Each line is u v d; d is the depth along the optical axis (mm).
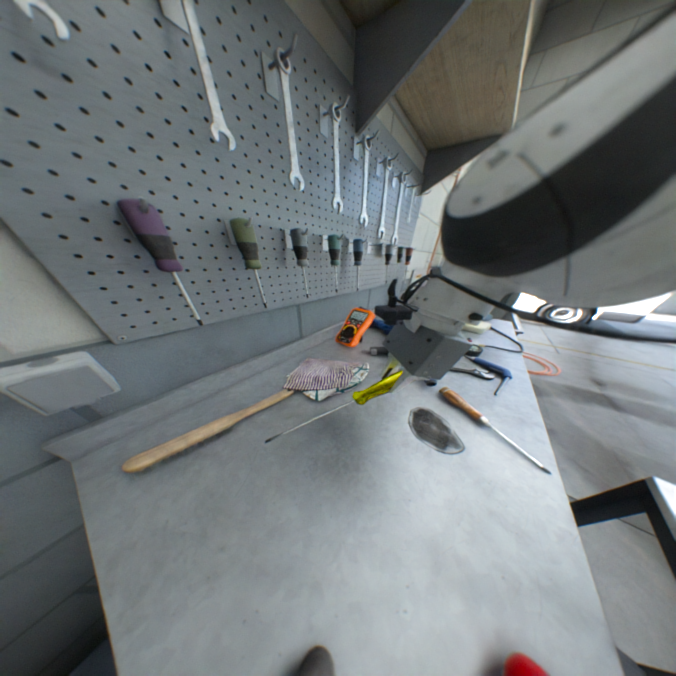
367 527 232
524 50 400
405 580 195
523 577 200
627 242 87
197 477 275
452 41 387
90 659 320
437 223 1305
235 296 385
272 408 402
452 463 310
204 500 250
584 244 86
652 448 1154
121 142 214
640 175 63
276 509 245
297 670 151
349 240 596
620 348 2556
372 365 577
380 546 218
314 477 282
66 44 172
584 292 126
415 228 1030
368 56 382
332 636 165
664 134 58
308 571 198
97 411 304
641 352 2463
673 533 231
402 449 329
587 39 1294
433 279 223
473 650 162
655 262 99
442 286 209
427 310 232
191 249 300
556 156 71
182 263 298
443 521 241
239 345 460
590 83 70
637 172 63
